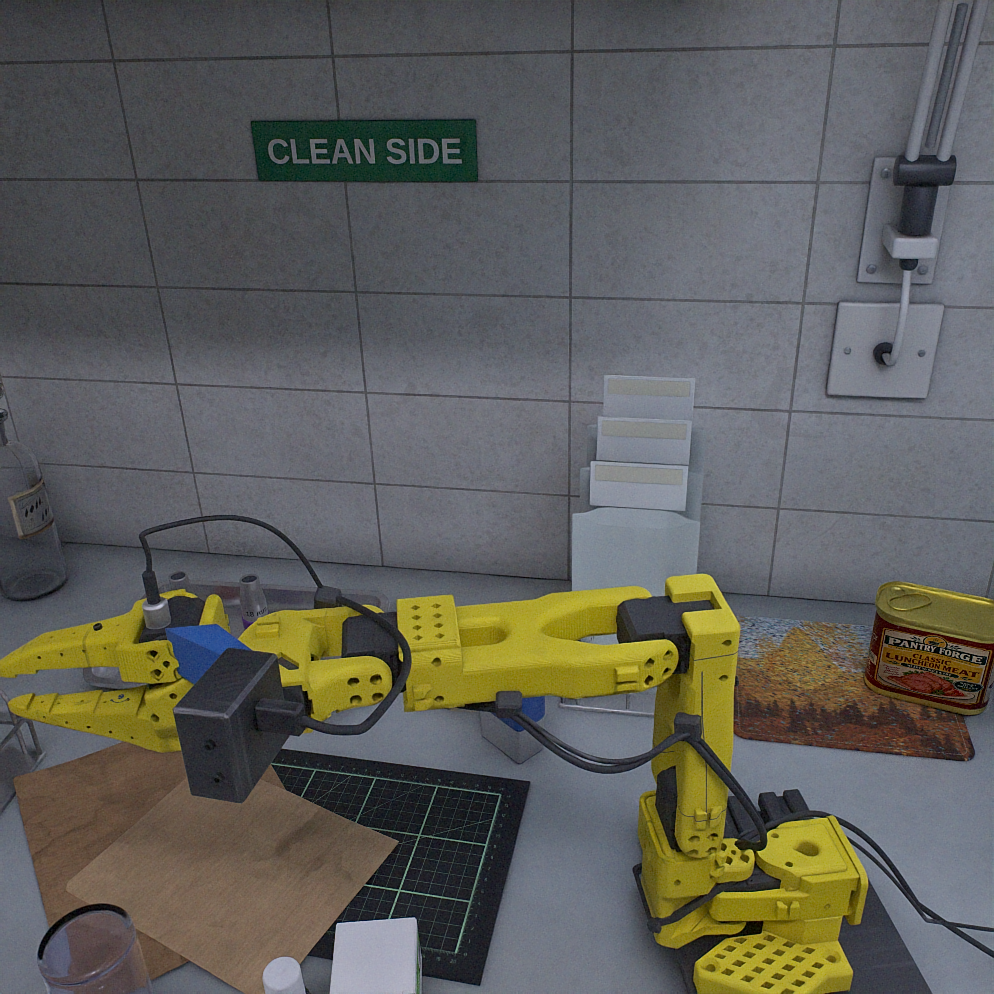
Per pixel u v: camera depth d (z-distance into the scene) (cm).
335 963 58.0
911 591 83.3
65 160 90.6
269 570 105.4
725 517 95.0
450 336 91.6
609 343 89.0
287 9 80.8
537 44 78.5
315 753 79.6
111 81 86.3
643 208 82.9
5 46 86.6
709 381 88.9
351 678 44.6
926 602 82.1
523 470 96.7
